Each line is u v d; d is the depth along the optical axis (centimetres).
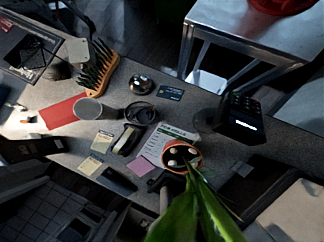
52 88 37.9
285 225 19.0
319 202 17.7
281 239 18.3
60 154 39.3
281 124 31.1
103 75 33.8
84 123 37.5
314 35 29.0
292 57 30.5
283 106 102.3
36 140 31.9
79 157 38.5
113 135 36.6
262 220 22.0
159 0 94.8
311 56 29.4
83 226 126.0
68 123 37.9
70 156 38.9
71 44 26.2
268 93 113.0
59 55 36.8
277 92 112.1
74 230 119.5
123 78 35.0
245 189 26.9
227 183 32.7
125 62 34.6
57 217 150.5
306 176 21.8
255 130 15.7
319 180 21.6
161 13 105.3
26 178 128.3
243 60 113.4
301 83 103.2
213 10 31.2
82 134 37.8
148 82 30.5
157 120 33.2
